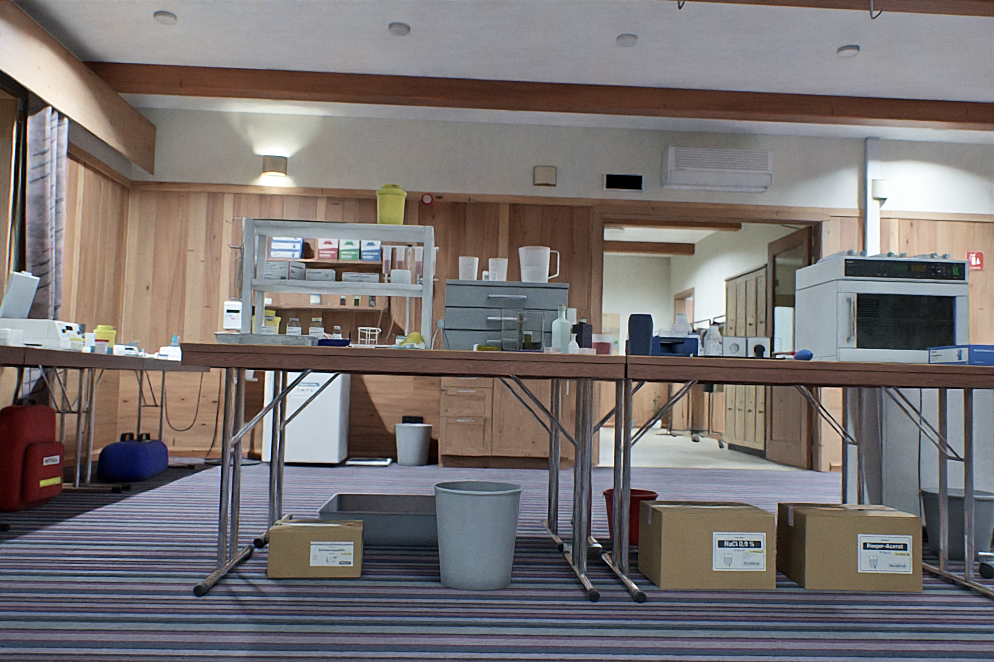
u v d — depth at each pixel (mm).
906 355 2917
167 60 5806
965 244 7136
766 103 6089
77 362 3835
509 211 6946
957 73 5648
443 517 2671
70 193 5746
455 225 6916
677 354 2675
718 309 11252
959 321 2934
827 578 2773
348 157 6902
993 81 5773
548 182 6894
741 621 2366
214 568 2840
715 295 11399
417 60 5681
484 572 2628
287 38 5374
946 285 2939
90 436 4680
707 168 6809
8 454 3810
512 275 6917
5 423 3822
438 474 5951
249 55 5675
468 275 6898
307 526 2812
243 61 5785
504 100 5989
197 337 6754
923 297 3181
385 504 3847
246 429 2772
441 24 5100
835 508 2944
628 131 7039
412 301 6861
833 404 6995
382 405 6799
